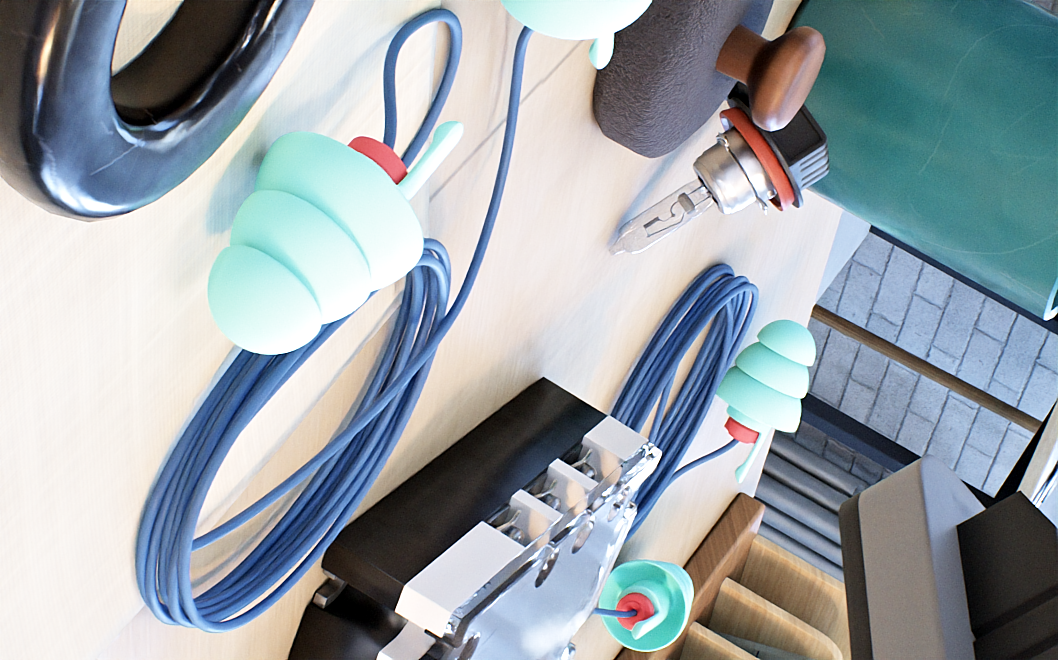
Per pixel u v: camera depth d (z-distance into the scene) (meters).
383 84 0.442
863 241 4.986
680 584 0.840
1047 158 0.675
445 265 0.510
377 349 0.532
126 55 0.368
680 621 0.849
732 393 0.831
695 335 0.736
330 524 0.527
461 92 0.500
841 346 5.218
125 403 0.430
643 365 0.733
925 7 0.691
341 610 0.579
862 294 5.084
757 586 1.019
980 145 0.680
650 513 0.863
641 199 0.654
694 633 0.973
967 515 0.174
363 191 0.413
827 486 5.289
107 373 0.418
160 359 0.434
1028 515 0.166
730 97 0.653
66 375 0.404
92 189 0.348
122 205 0.359
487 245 0.524
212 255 0.432
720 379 0.800
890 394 5.227
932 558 0.163
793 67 0.568
